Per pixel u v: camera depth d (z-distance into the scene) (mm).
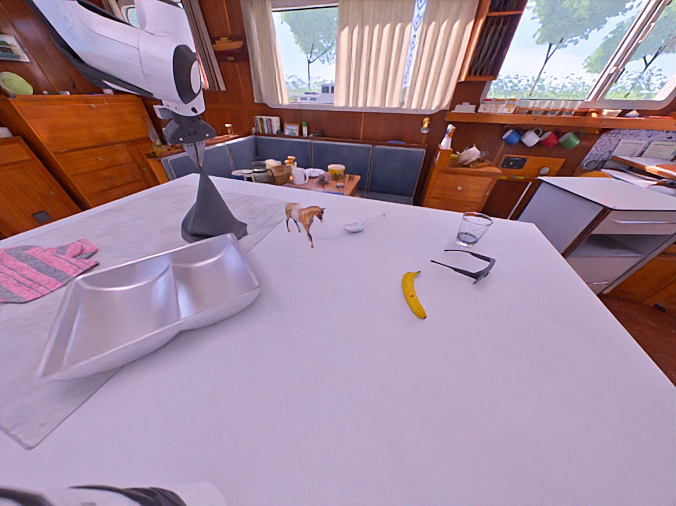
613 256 1089
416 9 1456
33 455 311
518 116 1530
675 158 1418
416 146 1858
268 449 319
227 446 321
